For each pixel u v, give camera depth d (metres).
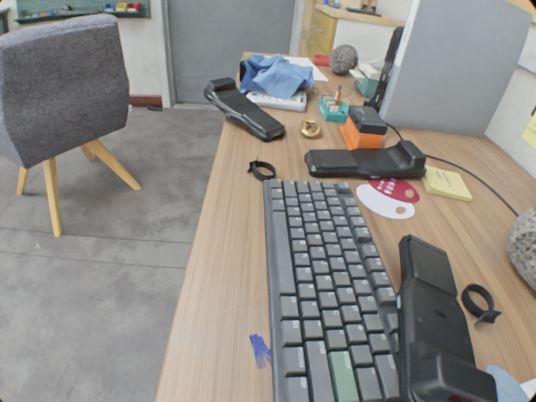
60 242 1.215
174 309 1.032
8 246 1.159
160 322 0.988
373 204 0.414
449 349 0.218
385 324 0.256
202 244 0.330
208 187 0.415
